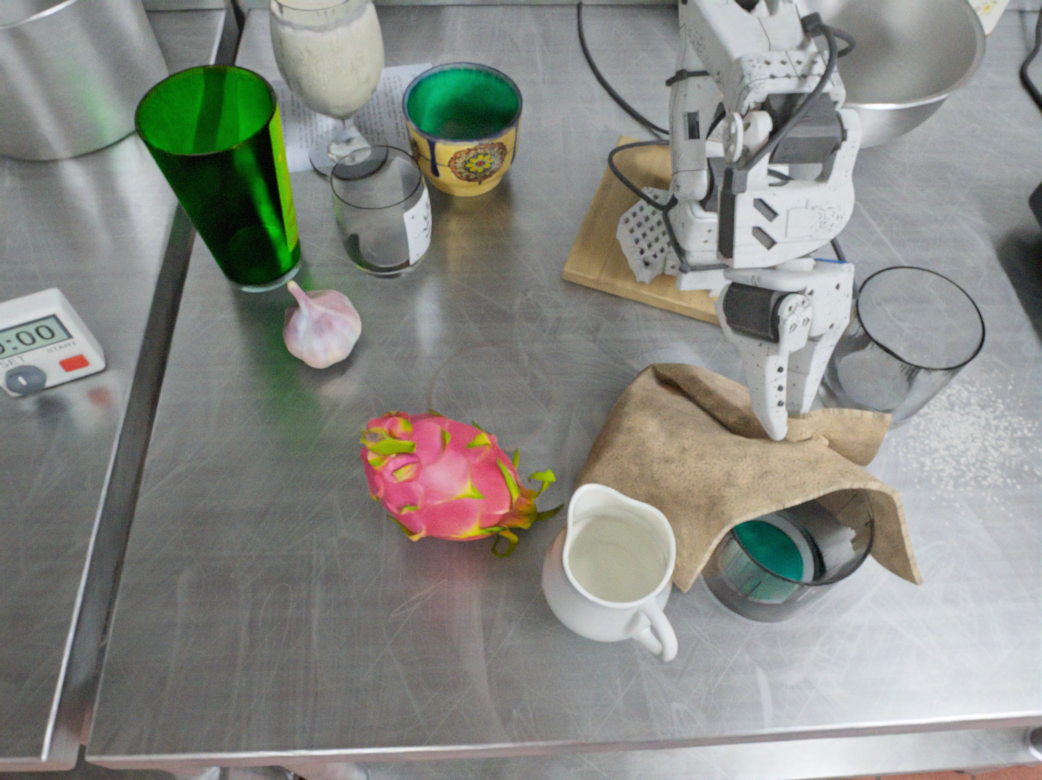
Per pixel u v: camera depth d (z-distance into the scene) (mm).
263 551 502
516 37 782
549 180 679
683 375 524
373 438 430
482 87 660
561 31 789
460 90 665
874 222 663
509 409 561
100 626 506
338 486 527
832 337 433
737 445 448
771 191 388
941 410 568
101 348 571
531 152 697
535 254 636
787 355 418
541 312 606
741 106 397
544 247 640
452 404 562
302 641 474
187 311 599
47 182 667
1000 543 516
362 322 597
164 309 627
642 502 477
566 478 534
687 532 452
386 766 1037
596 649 476
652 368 548
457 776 1033
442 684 463
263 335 589
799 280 388
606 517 484
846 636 482
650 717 456
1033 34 812
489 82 653
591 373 578
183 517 513
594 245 624
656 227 614
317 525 512
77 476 526
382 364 578
